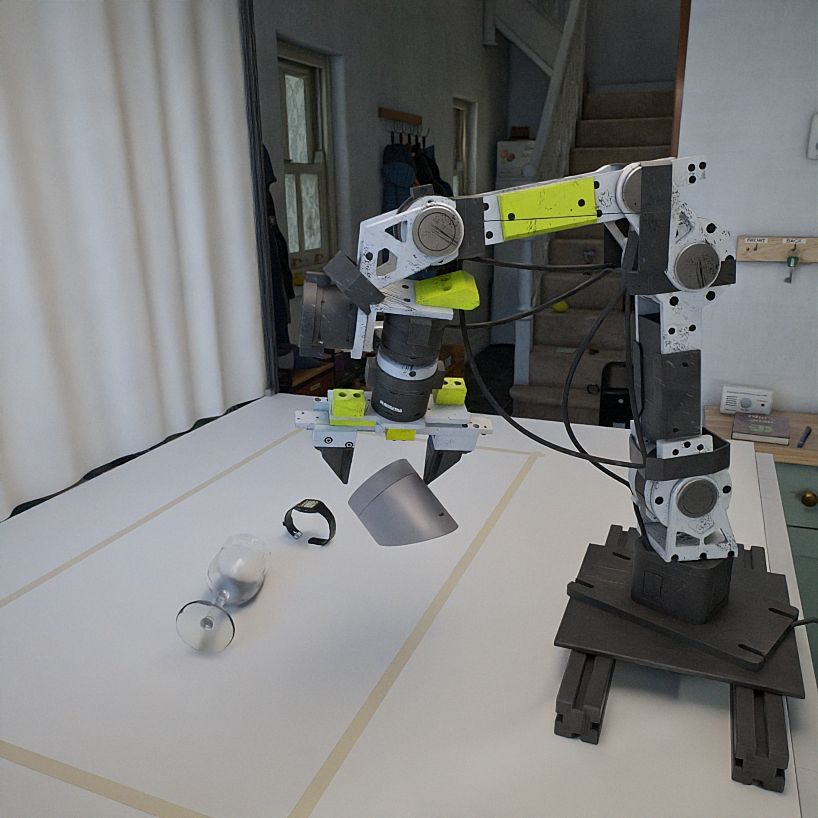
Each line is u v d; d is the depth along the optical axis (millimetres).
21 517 1153
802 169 1757
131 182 1343
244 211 1656
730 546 745
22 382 1172
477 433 747
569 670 710
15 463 1185
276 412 1667
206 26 1499
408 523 744
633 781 629
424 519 746
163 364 1483
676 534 780
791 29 1688
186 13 1427
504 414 724
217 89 1545
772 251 1809
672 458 708
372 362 700
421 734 687
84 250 1276
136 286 1374
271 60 2940
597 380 4354
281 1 2969
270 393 1787
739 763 626
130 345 1378
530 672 771
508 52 6364
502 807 605
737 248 1835
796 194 1776
